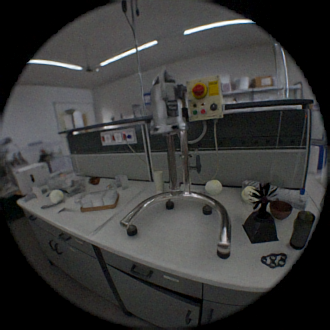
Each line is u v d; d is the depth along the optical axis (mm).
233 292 473
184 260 552
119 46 2611
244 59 3132
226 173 1075
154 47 2853
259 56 2972
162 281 620
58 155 3958
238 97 3447
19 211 2528
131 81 4510
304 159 826
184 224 762
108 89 4953
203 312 582
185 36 2525
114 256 723
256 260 492
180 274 511
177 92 534
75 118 1567
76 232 776
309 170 1068
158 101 529
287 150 857
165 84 510
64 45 2131
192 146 1121
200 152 1107
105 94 5065
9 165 2604
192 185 1205
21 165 2685
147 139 1266
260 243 563
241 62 3180
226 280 442
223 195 991
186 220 791
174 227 749
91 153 1628
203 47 3033
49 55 2283
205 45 2940
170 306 619
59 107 4222
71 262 1073
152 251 615
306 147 799
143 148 1315
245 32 2343
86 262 922
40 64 2491
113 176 1586
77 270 1077
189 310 558
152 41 1903
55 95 4073
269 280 399
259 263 476
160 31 2289
